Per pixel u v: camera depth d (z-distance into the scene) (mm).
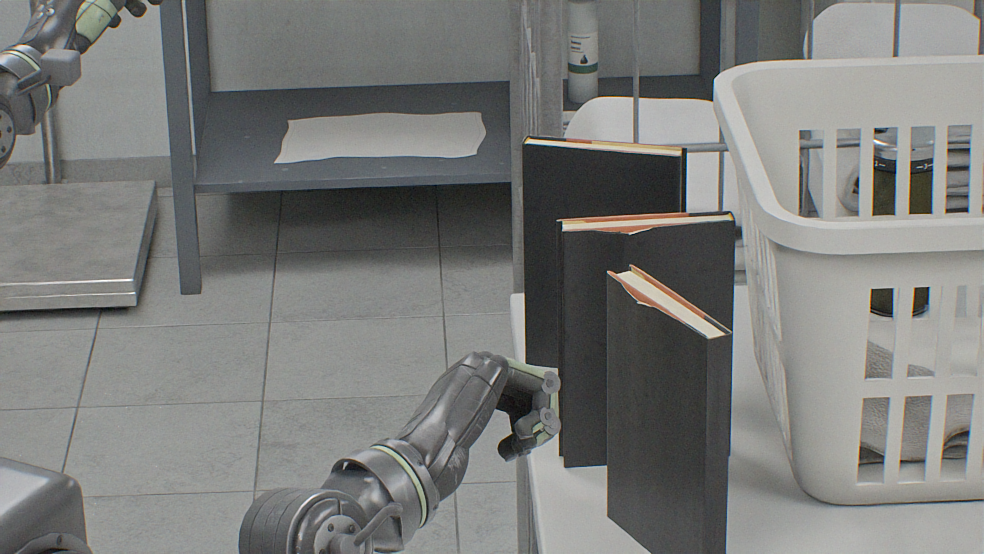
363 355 4509
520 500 3476
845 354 1968
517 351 2353
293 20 5167
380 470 1498
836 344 1965
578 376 2095
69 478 1296
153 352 4550
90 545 3904
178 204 4705
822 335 1964
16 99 1910
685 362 1879
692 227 2049
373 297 4743
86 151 5278
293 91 5175
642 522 1994
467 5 5159
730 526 2029
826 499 2047
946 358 1972
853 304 1945
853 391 1986
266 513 1478
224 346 4564
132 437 4241
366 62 5207
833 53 2828
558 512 2060
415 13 5164
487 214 5105
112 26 2068
